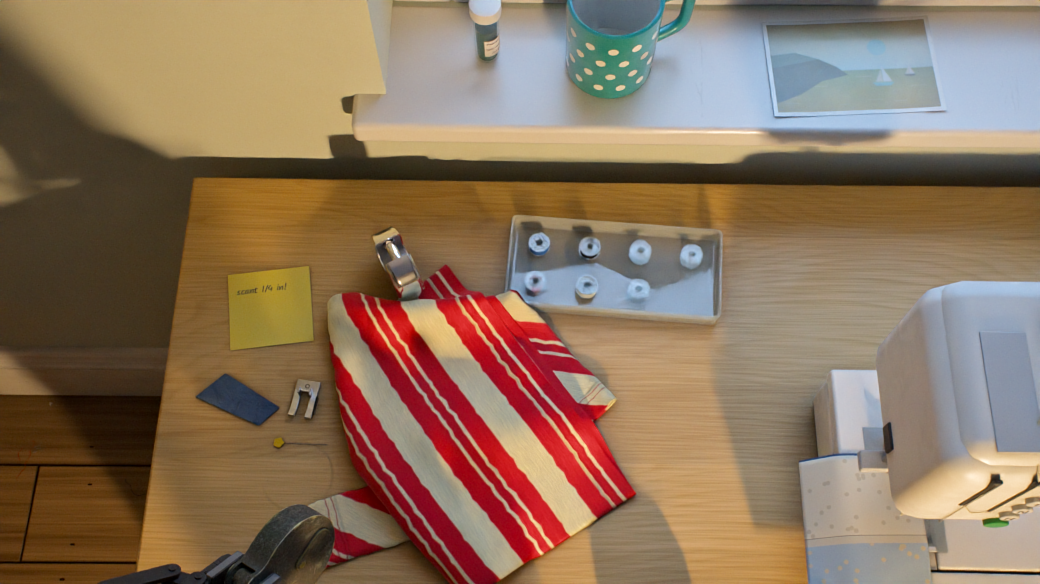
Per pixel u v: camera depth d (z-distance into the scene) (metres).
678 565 0.965
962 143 1.017
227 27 0.929
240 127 1.074
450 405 0.995
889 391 0.819
